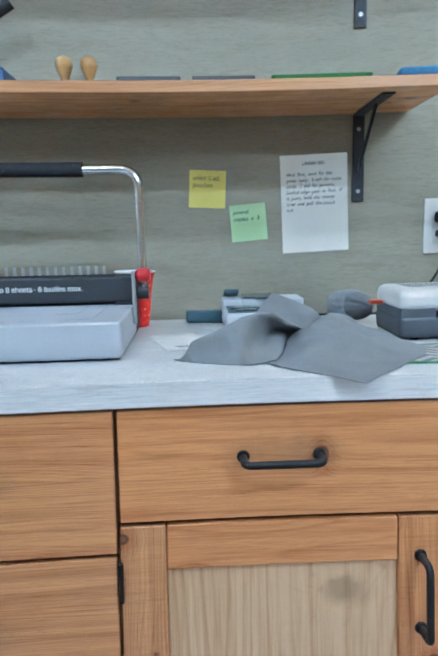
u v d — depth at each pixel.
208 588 0.835
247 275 1.367
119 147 1.321
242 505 0.815
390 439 0.813
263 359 0.886
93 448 0.797
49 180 1.323
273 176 1.343
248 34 1.306
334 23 1.311
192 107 1.211
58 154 1.318
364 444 0.812
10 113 1.248
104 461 0.799
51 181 1.324
